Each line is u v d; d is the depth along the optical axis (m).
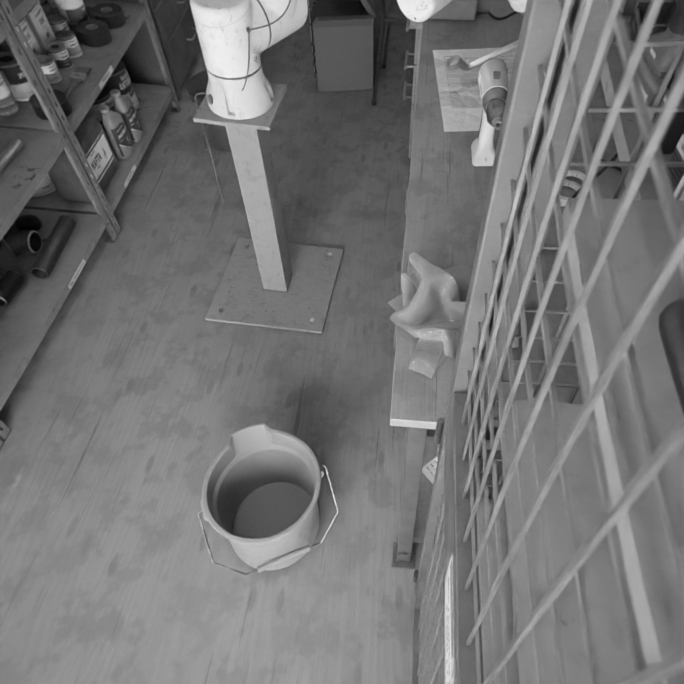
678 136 0.880
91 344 2.321
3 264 2.410
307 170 2.999
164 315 2.410
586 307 0.462
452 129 1.648
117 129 2.727
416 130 1.648
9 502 1.944
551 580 0.320
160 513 1.910
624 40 0.268
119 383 2.210
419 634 1.580
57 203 2.636
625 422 0.400
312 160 3.049
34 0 2.131
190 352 2.296
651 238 0.508
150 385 2.204
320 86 3.409
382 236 2.704
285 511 1.901
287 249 2.409
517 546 0.397
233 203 2.840
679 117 0.858
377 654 1.670
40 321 2.235
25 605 1.763
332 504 1.920
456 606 0.641
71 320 2.394
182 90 3.418
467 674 0.605
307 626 1.710
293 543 1.694
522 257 0.605
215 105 1.804
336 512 1.904
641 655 0.211
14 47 2.030
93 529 1.885
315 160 3.049
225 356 2.284
